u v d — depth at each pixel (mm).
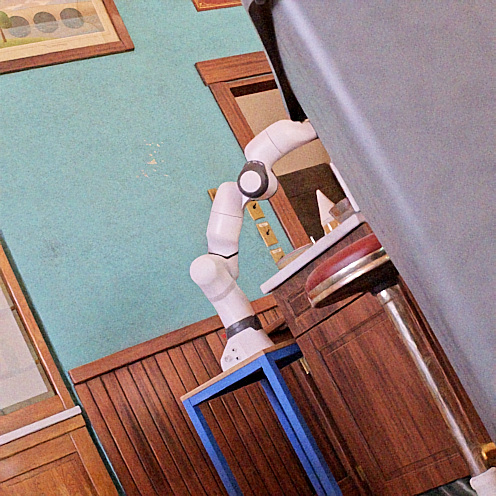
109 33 4623
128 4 4784
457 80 964
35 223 4022
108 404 3840
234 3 5150
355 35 985
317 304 2354
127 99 4531
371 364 2893
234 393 4148
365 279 2208
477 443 2190
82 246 4088
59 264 3998
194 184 4516
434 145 962
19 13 4397
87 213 4167
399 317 2244
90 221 4158
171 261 4277
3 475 3505
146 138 4491
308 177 6731
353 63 984
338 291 2197
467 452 2182
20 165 4100
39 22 4436
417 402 2790
